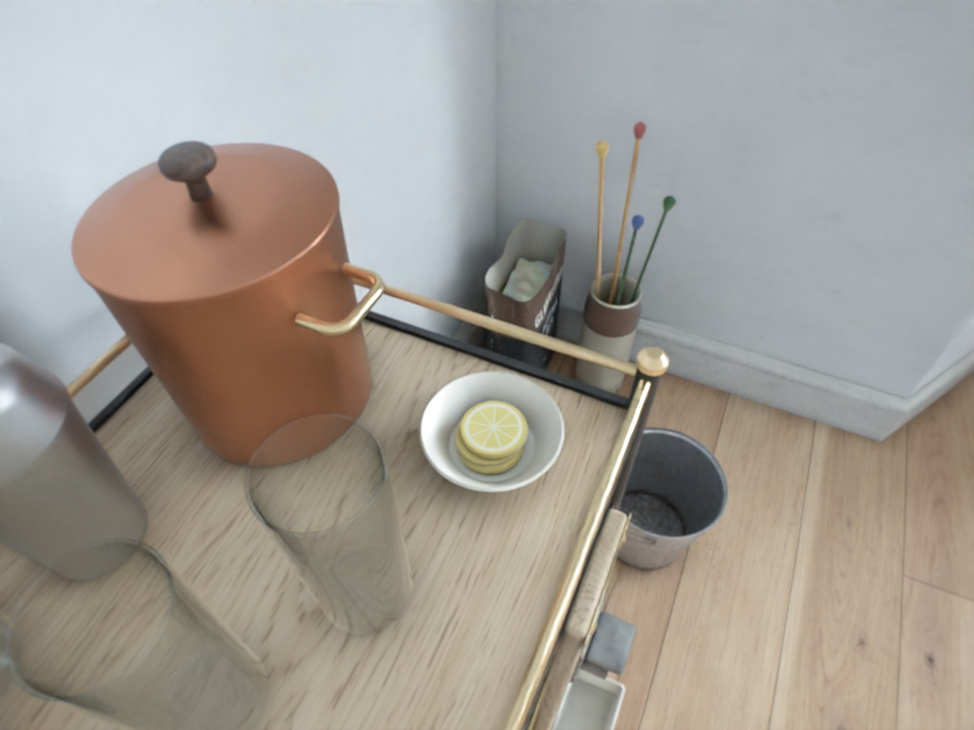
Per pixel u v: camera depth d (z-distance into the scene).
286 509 0.437
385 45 0.808
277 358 0.375
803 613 1.116
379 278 0.382
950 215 0.980
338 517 0.432
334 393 0.436
